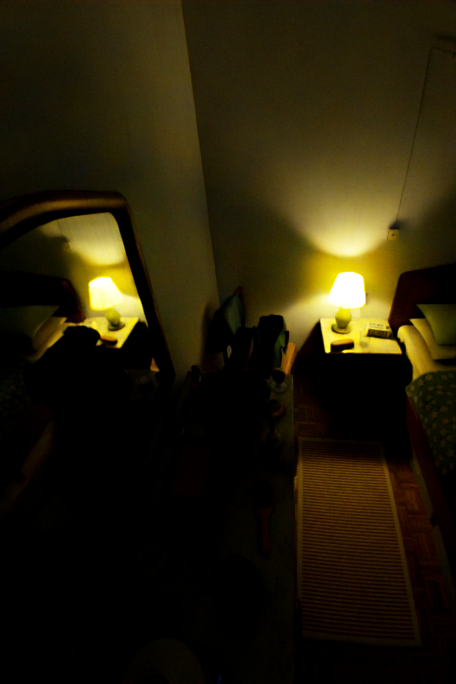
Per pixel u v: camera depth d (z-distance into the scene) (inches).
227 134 64.74
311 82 56.91
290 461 42.15
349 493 69.77
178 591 31.16
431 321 72.39
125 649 26.57
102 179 30.56
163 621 27.11
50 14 21.73
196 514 34.79
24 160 20.76
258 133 63.80
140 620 25.65
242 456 40.60
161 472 42.62
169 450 45.36
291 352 84.36
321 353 88.40
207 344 77.51
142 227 40.01
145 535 36.07
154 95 42.26
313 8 49.83
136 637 26.18
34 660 20.73
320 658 47.40
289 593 30.12
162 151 45.96
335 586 55.66
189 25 53.86
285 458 42.59
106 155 31.07
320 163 65.59
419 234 71.41
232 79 58.47
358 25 50.31
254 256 81.31
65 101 24.48
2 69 18.23
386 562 57.74
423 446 63.44
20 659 19.45
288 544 33.91
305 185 68.82
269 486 38.57
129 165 36.00
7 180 19.47
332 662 46.73
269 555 33.21
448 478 53.04
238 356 34.40
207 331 77.31
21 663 19.48
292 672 25.00
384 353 75.01
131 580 32.29
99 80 29.03
